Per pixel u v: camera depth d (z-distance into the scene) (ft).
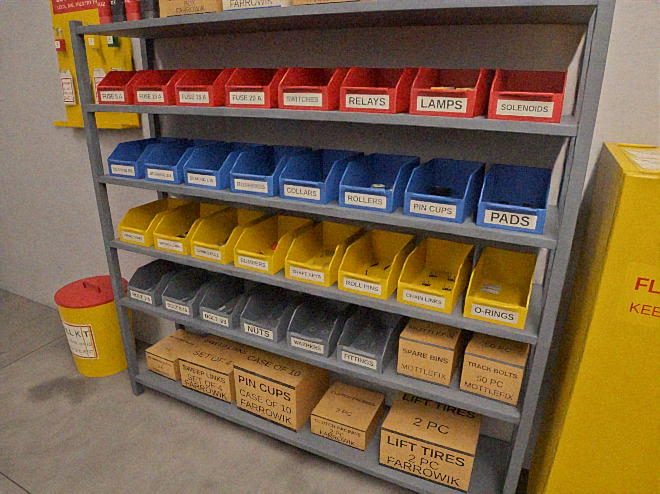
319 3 3.366
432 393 3.973
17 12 6.296
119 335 6.478
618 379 2.821
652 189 2.412
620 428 2.913
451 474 4.321
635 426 2.864
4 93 7.027
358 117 3.455
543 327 3.339
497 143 4.047
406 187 3.595
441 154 4.303
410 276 4.143
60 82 6.338
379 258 4.773
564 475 3.208
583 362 2.889
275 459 5.139
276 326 5.002
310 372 5.148
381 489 4.759
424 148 4.357
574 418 3.037
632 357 2.740
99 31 4.332
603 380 2.867
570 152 3.704
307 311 4.961
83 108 4.777
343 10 3.239
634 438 2.891
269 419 5.243
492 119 3.093
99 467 4.953
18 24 6.366
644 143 3.536
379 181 4.491
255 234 4.847
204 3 3.790
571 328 3.682
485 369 3.812
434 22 3.717
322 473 4.958
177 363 5.899
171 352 6.002
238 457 5.157
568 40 3.543
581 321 3.161
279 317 5.142
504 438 4.991
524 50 3.709
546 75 3.555
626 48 3.384
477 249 4.445
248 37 4.797
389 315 4.943
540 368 3.451
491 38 3.790
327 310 5.291
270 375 5.044
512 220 3.266
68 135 6.621
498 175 3.974
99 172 5.037
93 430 5.491
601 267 2.727
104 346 6.354
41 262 8.093
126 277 7.069
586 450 3.071
